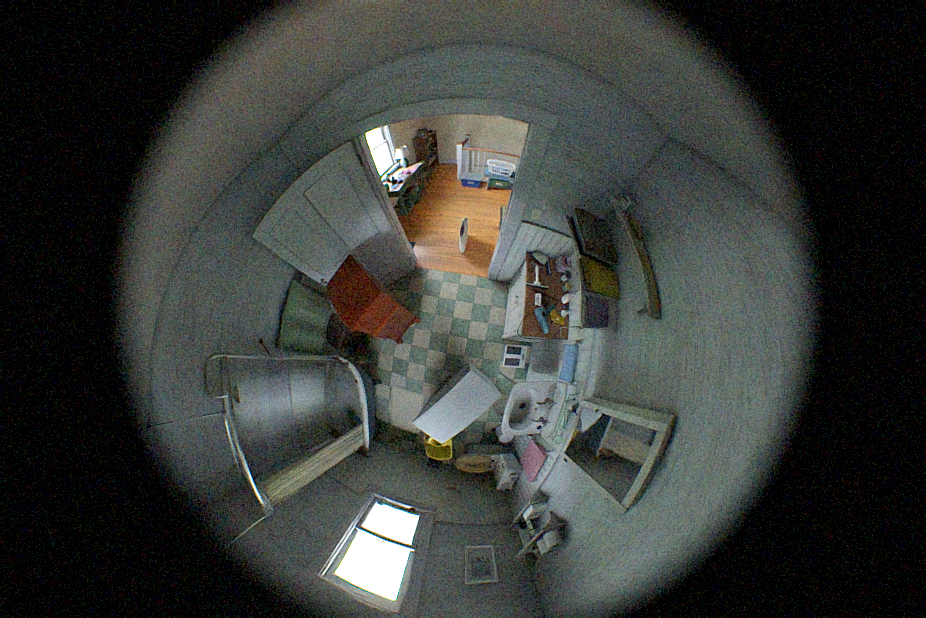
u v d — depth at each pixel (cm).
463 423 105.6
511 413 115.2
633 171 25.3
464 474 115.5
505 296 218.0
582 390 74.4
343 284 105.2
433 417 106.6
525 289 130.9
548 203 86.2
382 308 121.4
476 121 182.8
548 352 149.5
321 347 122.0
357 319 98.0
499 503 51.7
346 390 153.5
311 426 66.4
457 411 109.3
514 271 191.8
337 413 120.8
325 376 121.2
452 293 218.0
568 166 51.4
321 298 122.8
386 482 62.5
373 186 86.5
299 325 87.0
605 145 24.3
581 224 68.2
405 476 86.5
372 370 183.9
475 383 117.1
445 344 199.0
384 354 192.0
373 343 195.4
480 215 259.4
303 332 91.9
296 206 43.1
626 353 48.2
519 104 23.7
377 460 98.5
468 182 272.2
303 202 46.2
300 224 56.9
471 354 196.0
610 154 27.2
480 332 204.1
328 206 67.9
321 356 126.4
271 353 46.8
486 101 25.5
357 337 174.0
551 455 64.0
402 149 155.3
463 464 109.9
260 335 36.7
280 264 59.9
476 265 230.3
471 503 54.1
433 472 110.9
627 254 55.0
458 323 206.9
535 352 183.0
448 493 70.0
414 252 235.8
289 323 72.5
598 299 57.9
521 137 206.1
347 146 38.3
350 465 62.0
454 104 28.3
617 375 49.5
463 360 193.7
